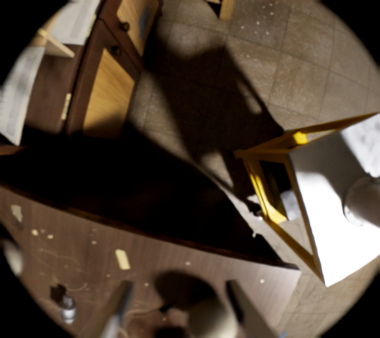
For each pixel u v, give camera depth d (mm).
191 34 920
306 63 934
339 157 379
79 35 428
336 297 1074
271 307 265
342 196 387
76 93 466
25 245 255
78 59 444
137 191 491
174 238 269
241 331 269
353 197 375
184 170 988
